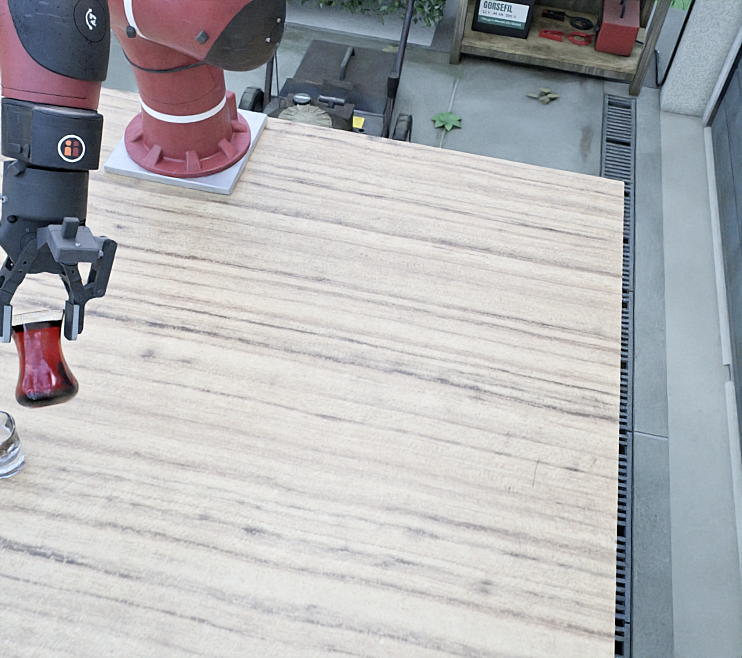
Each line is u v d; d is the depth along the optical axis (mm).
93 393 1110
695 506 2000
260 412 1109
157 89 1301
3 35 740
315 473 1055
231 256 1291
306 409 1117
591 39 3151
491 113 2979
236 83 2992
